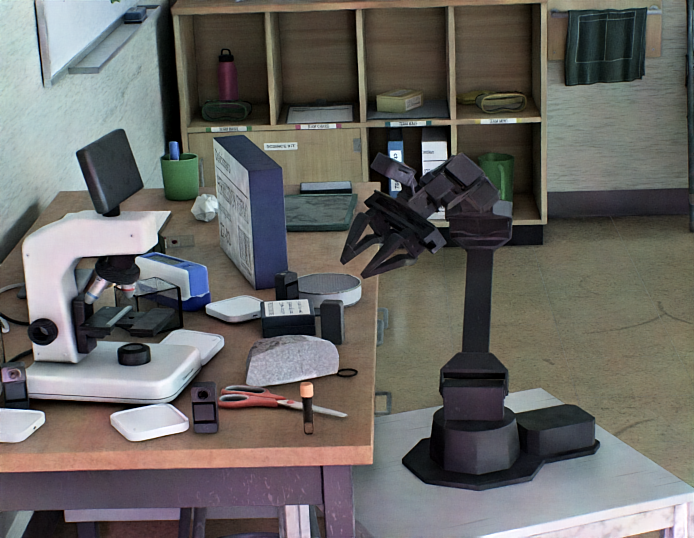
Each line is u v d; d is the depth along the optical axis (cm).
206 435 225.8
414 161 594.6
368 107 575.4
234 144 302.6
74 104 408.2
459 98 574.6
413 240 224.0
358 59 544.8
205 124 558.1
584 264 544.1
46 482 227.2
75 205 352.1
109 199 229.1
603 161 595.5
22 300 288.2
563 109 589.6
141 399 235.3
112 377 236.6
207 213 333.0
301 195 347.4
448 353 465.6
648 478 246.0
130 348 242.6
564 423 254.5
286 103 588.7
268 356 241.9
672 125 590.5
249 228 286.9
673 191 598.2
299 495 226.9
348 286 278.6
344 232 323.5
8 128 339.3
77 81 412.9
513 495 242.0
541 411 259.6
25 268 239.0
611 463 251.8
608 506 237.2
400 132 591.2
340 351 256.8
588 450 254.8
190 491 227.1
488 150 592.6
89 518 345.3
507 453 248.4
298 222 327.0
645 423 411.0
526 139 590.9
